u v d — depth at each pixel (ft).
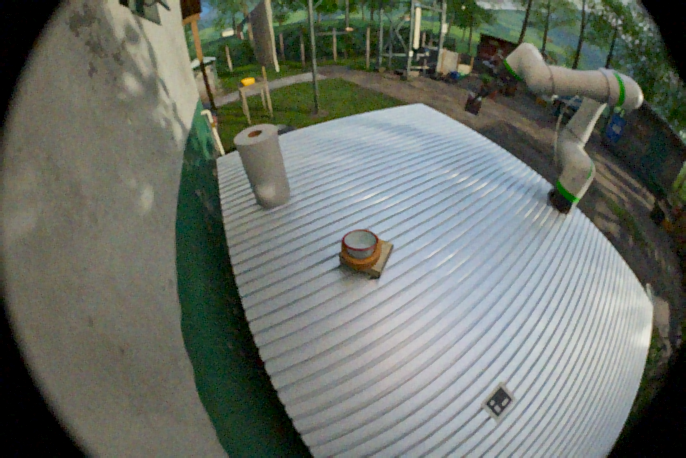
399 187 2.394
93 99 0.571
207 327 1.454
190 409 0.629
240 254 1.817
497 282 1.598
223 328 1.765
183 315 1.183
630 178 8.000
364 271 1.680
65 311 0.234
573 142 1.894
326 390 1.098
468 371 1.108
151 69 1.611
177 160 2.316
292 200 2.280
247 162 1.805
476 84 17.659
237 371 1.477
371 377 1.156
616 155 10.899
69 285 0.303
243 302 1.509
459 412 0.925
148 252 1.068
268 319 1.429
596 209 5.488
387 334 1.394
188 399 0.676
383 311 1.479
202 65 10.034
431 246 1.853
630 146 8.550
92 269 0.481
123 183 0.947
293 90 13.510
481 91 2.277
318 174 2.576
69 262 0.340
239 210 2.211
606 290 1.221
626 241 4.126
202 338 1.269
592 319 1.080
